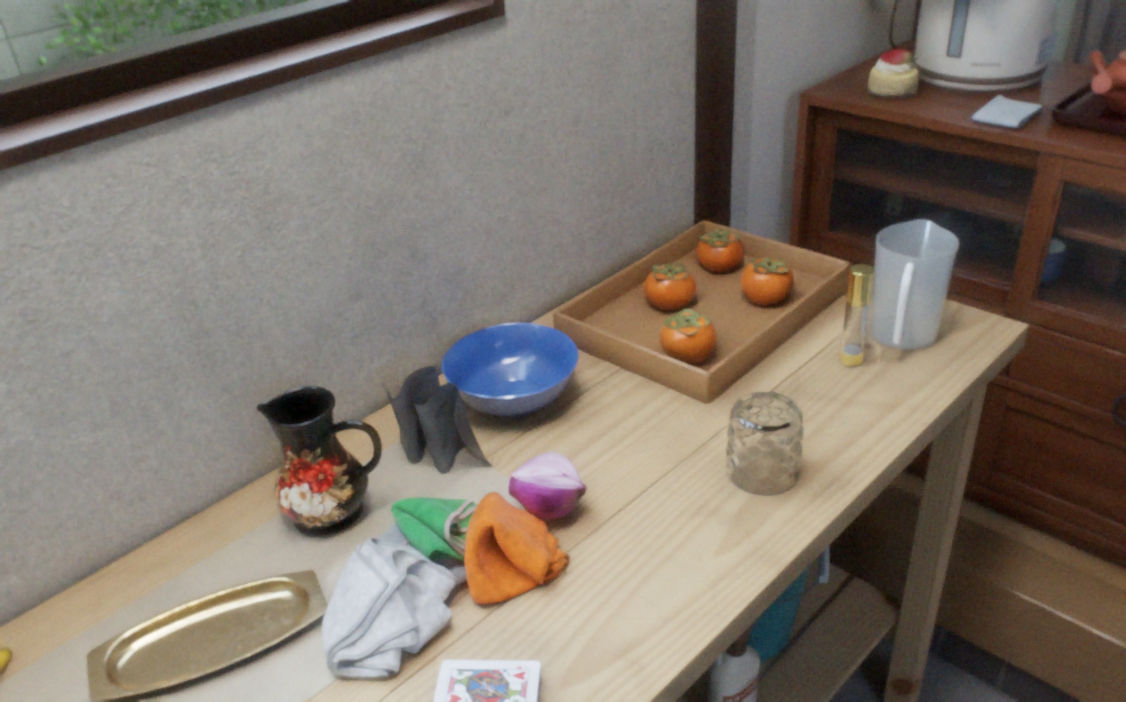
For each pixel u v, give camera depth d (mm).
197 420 1041
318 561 997
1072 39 2172
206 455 1065
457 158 1177
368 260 1133
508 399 1113
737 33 1504
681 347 1214
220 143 948
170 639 921
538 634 898
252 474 1120
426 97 1111
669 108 1446
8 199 826
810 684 1515
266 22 995
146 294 947
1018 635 1636
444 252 1217
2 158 806
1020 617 1616
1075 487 1605
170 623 933
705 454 1102
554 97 1262
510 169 1250
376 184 1103
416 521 960
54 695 876
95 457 969
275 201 1015
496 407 1130
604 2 1267
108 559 1021
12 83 861
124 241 913
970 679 1779
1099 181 1354
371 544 920
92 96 896
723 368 1179
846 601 1651
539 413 1191
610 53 1310
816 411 1156
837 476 1055
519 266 1328
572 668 863
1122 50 2545
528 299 1366
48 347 896
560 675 857
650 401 1196
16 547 942
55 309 888
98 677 872
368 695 853
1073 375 1508
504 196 1259
